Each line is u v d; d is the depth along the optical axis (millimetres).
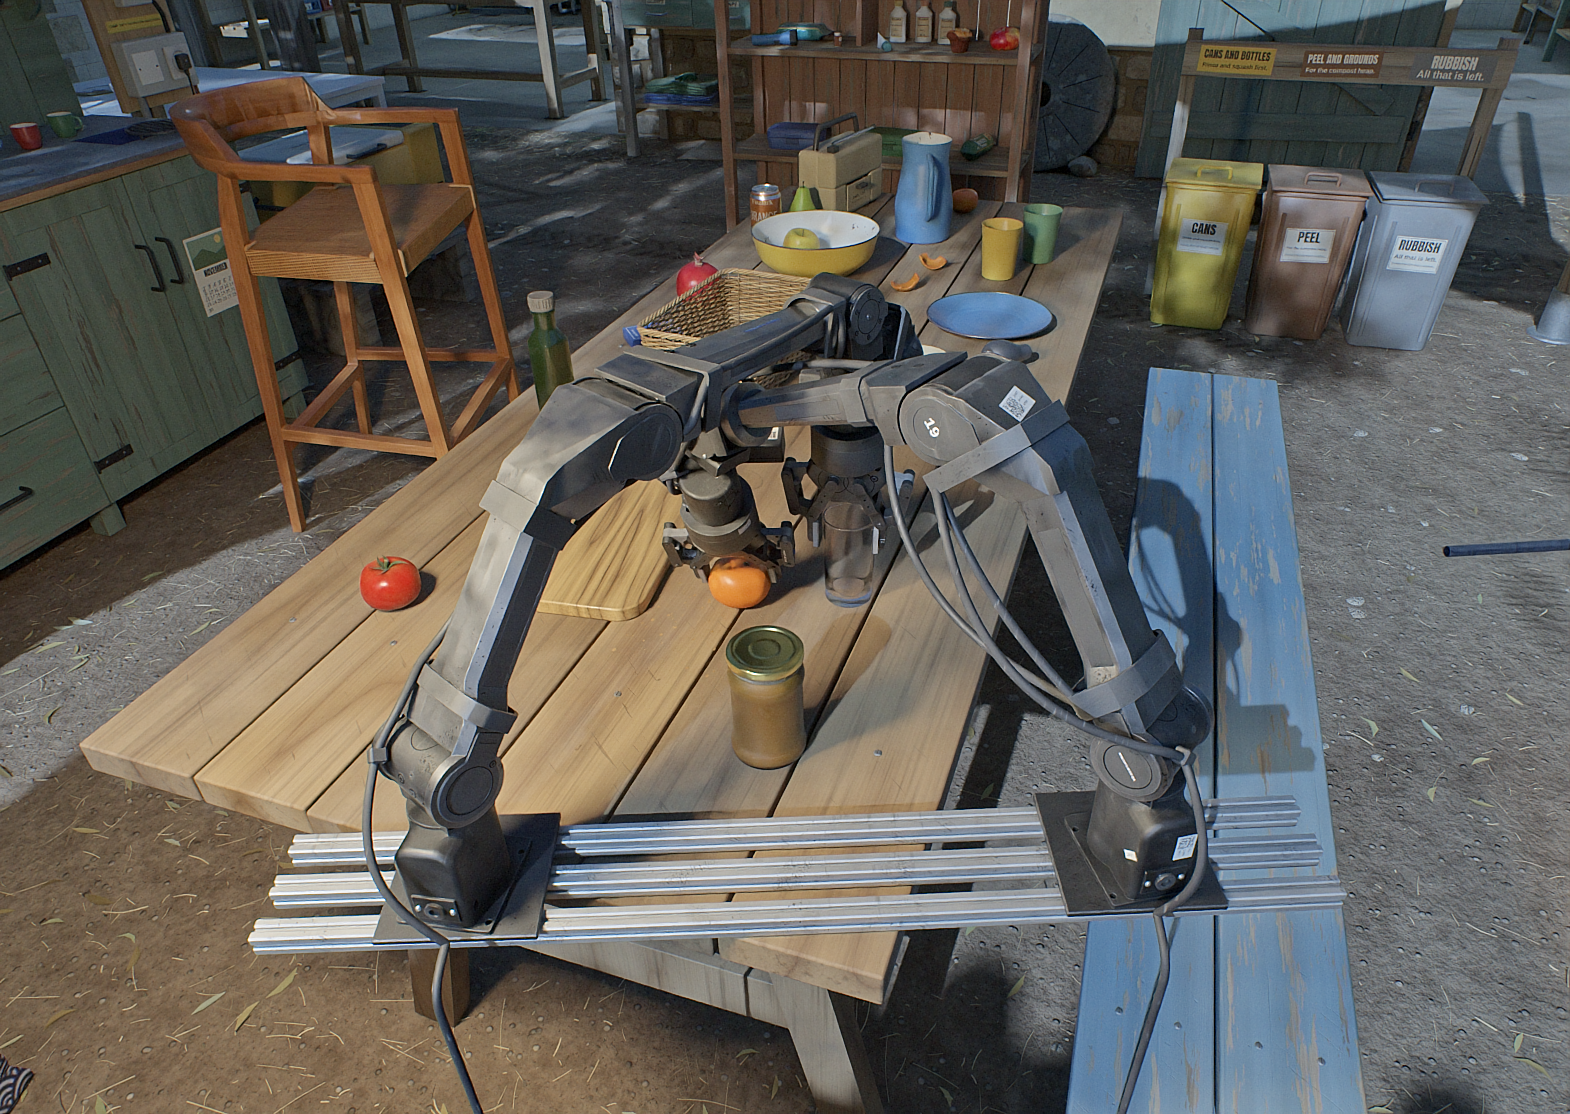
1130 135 5563
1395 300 3510
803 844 898
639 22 5562
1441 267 3412
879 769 977
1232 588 1718
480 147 6275
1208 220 3555
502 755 1007
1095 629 750
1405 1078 1503
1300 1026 1086
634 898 863
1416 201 3318
